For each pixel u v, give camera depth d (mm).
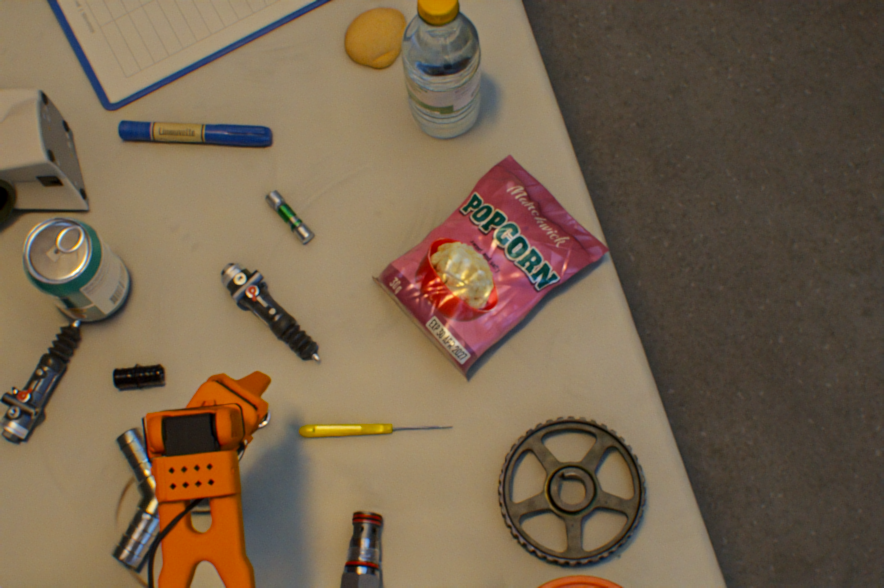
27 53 1288
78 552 1169
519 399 1194
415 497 1174
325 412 1195
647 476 1174
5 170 1168
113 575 1164
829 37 2073
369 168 1251
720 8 2089
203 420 914
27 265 1115
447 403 1194
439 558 1161
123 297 1206
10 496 1183
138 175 1254
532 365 1201
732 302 1972
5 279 1232
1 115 1188
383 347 1208
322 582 1158
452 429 1188
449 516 1169
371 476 1180
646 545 1159
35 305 1225
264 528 1171
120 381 1188
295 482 1180
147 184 1252
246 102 1270
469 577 1156
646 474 1174
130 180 1253
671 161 2029
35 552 1170
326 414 1194
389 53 1267
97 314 1192
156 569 1164
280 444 1189
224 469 908
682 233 2000
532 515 1168
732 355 1953
